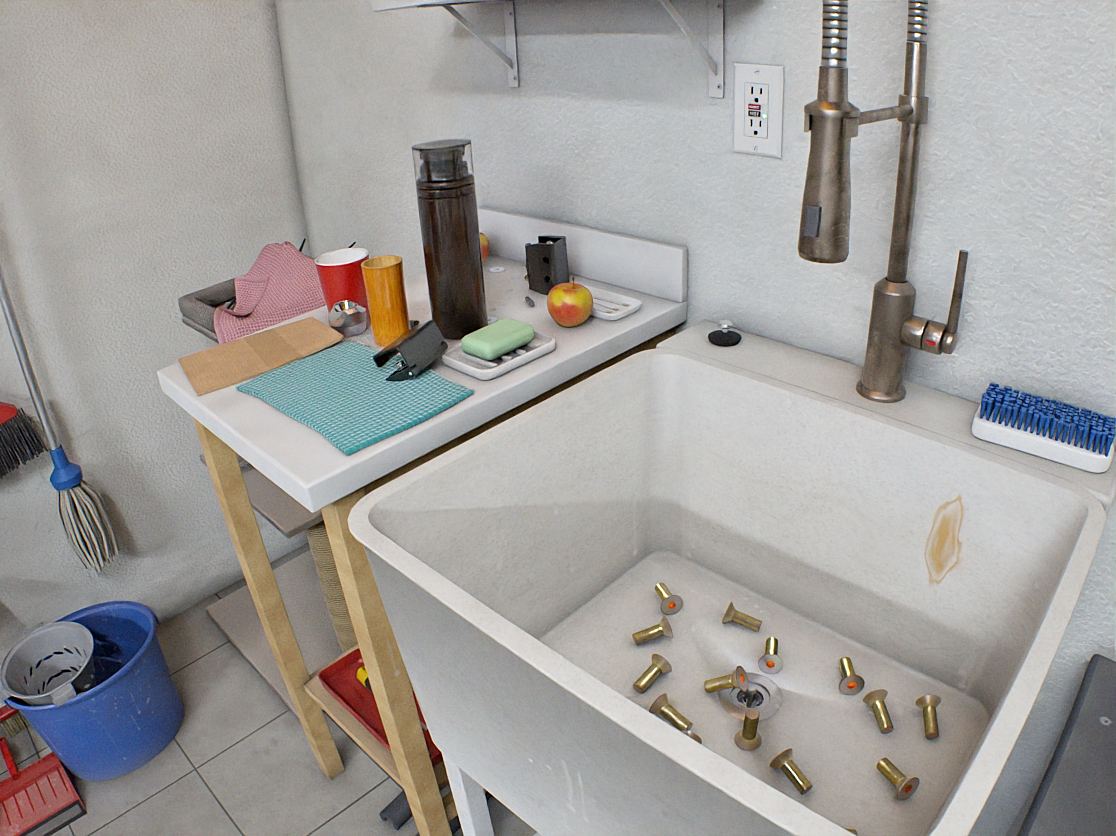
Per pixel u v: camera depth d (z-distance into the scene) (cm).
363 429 81.3
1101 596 82.2
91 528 150.2
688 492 107.0
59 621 146.4
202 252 164.1
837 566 93.5
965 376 85.9
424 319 109.4
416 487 77.2
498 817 136.6
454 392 87.8
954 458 77.7
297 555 207.9
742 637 98.0
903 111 69.3
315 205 174.7
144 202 149.8
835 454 88.3
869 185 84.8
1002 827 105.3
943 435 79.6
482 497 84.6
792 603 100.7
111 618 152.6
